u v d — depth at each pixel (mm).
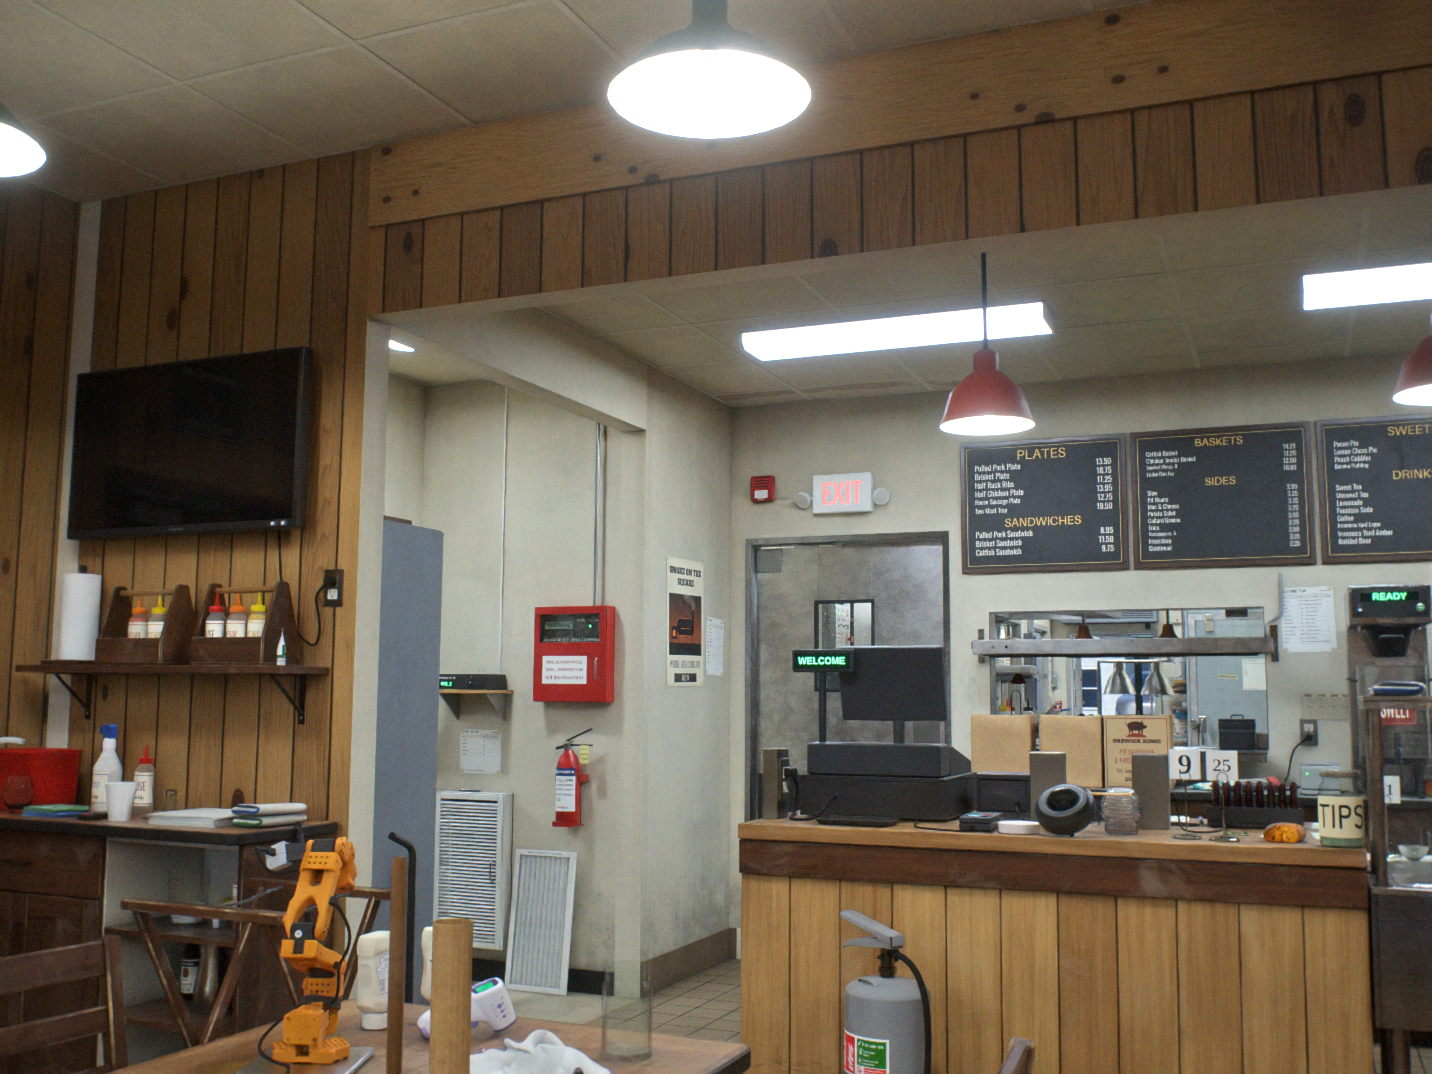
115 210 4754
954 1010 3327
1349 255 4514
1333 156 3171
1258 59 3246
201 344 4518
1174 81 3321
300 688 4190
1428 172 3084
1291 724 5800
